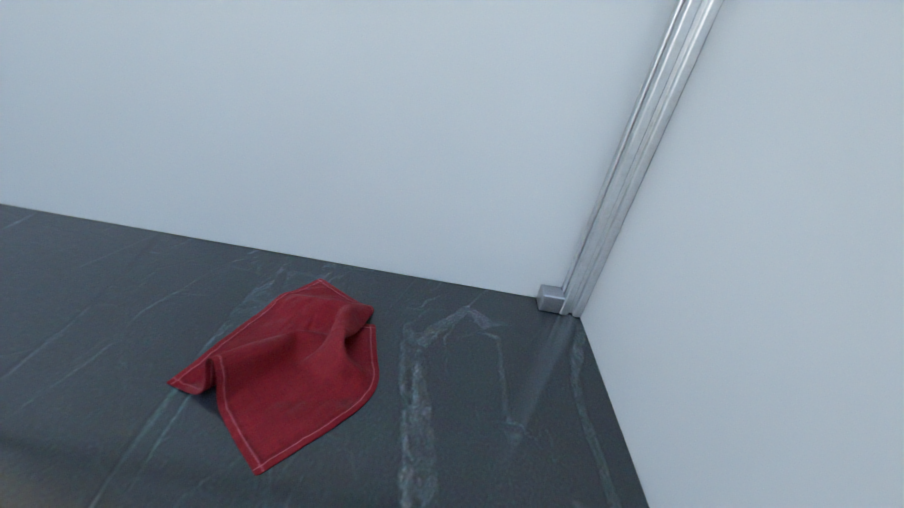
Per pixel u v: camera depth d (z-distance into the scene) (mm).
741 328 266
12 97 446
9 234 470
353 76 420
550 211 490
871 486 176
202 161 476
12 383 317
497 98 425
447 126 442
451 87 421
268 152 466
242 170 479
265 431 322
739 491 245
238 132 456
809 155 239
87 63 424
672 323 339
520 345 468
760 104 284
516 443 355
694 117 360
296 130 452
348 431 336
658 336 356
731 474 253
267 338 372
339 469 308
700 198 332
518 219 497
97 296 413
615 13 380
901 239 183
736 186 294
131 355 360
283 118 445
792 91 259
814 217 229
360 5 386
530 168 463
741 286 272
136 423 309
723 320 283
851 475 186
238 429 319
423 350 433
